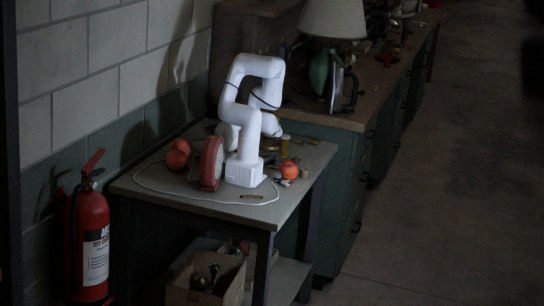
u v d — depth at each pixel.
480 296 3.622
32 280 2.251
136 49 2.613
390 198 4.662
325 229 3.409
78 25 2.219
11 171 2.027
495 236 4.281
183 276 2.883
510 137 6.093
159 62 2.818
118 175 2.673
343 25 3.189
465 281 3.748
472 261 3.961
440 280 3.734
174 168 2.706
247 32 3.222
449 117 6.475
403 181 4.954
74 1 2.172
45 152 2.181
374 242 4.065
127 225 2.628
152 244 3.107
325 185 3.339
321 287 3.525
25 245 2.177
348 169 3.278
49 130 2.178
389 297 3.533
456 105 6.865
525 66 8.773
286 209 2.506
